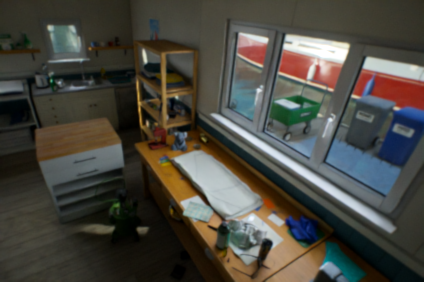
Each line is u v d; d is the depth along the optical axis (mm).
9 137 3822
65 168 2378
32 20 3683
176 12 2959
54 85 3724
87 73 4423
